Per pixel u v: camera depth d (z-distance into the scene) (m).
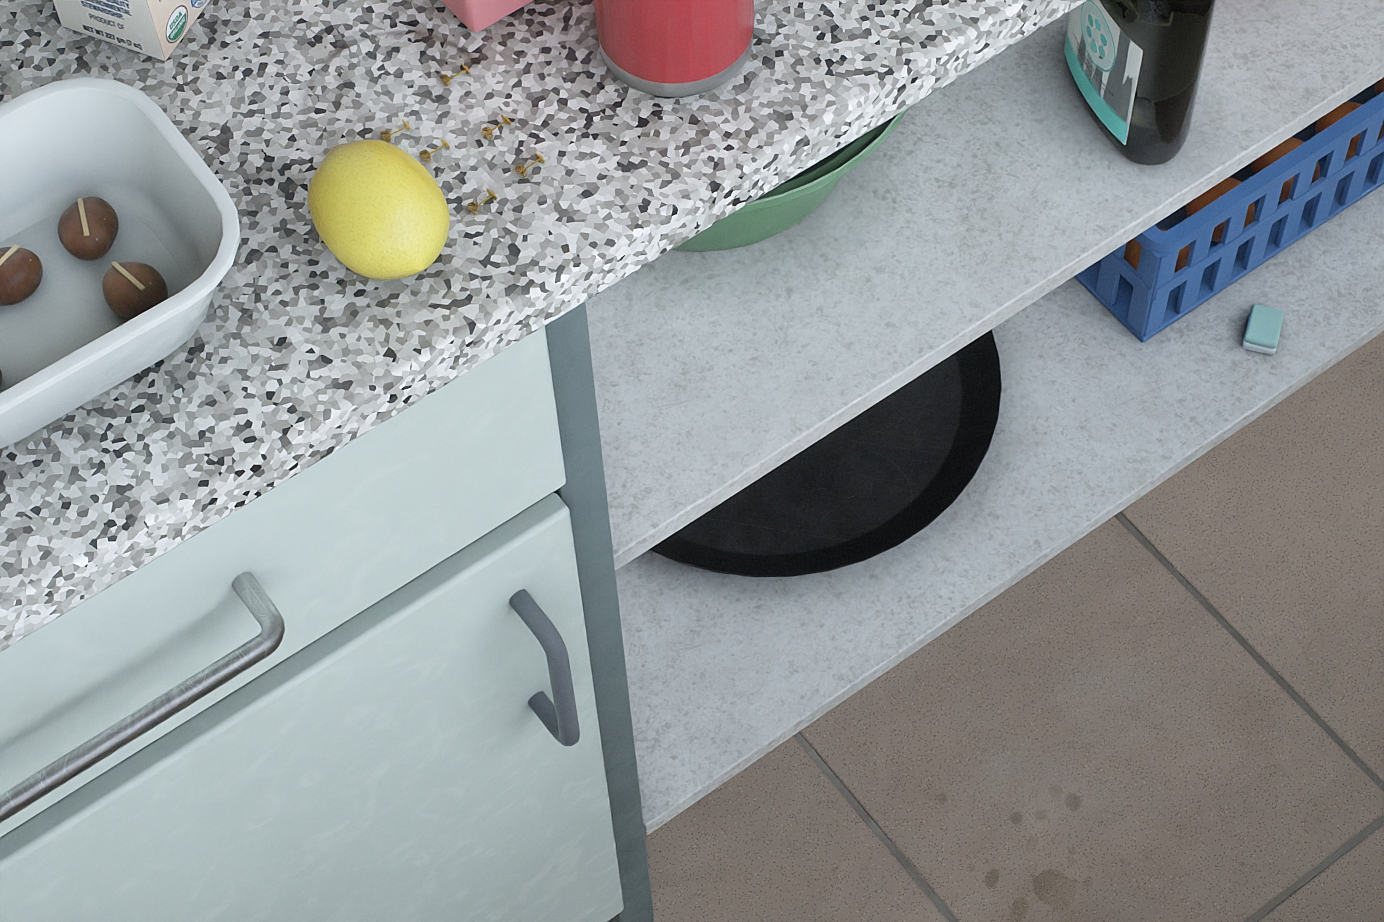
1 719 1.118
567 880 1.666
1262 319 1.934
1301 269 1.979
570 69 1.199
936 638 1.999
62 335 1.117
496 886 1.599
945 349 1.564
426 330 1.118
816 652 1.805
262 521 1.137
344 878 1.452
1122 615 2.006
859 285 1.586
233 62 1.207
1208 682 1.971
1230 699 1.963
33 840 1.215
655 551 1.826
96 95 1.130
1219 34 1.692
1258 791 1.920
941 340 1.561
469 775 1.459
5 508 1.073
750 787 1.932
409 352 1.112
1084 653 1.988
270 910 1.422
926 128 1.654
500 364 1.168
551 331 1.207
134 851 1.277
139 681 1.167
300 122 1.186
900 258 1.597
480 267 1.136
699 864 1.899
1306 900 1.871
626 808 1.685
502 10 1.210
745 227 1.564
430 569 1.292
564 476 1.281
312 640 1.239
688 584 1.838
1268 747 1.940
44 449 1.089
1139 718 1.956
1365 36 1.688
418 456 1.180
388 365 1.108
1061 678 1.977
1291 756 1.935
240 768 1.285
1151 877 1.884
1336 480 2.069
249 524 1.132
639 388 1.547
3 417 1.053
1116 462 1.886
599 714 1.552
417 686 1.342
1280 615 2.002
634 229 1.146
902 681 1.979
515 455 1.235
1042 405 1.916
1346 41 1.686
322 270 1.138
